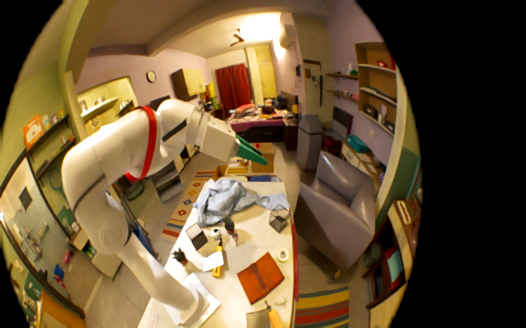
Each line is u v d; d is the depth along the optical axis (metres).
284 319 0.278
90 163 0.111
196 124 0.240
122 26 0.792
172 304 0.278
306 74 1.361
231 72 4.764
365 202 0.395
